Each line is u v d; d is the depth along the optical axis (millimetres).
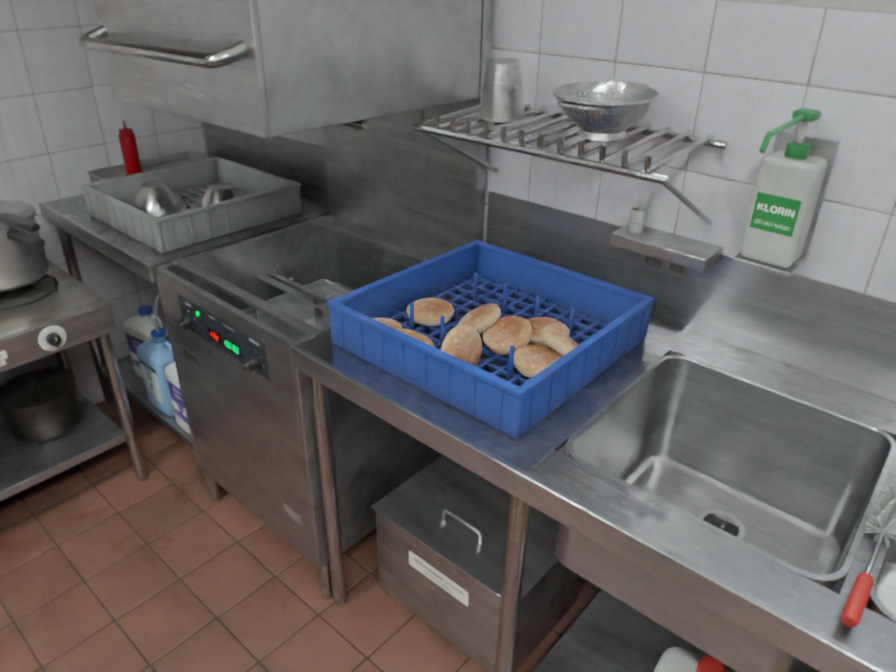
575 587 1790
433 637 1764
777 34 1184
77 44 2177
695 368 1397
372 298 1467
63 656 1677
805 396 1284
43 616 1780
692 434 1461
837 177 1204
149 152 2496
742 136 1291
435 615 1726
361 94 1332
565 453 1935
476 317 1401
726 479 1444
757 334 1411
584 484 1052
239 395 1706
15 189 2184
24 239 1768
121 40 1424
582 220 1602
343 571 1785
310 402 1524
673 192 1176
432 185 1832
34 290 2000
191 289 1670
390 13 1316
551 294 1601
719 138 1322
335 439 1637
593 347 1268
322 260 2219
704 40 1272
